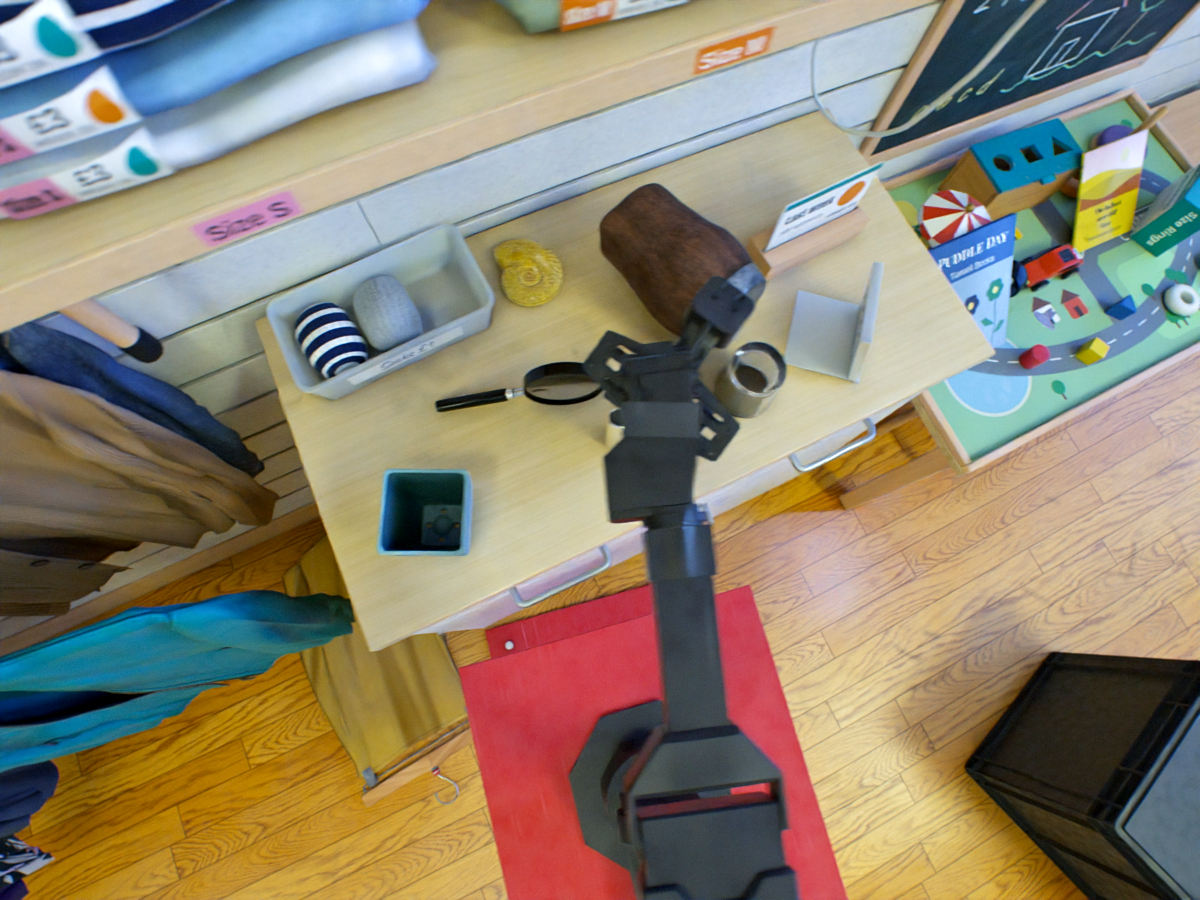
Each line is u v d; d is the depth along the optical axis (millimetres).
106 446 580
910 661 1398
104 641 504
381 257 673
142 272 271
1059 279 1106
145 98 225
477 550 649
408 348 654
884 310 749
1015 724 1324
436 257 717
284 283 683
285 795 1263
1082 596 1457
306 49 241
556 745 754
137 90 223
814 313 739
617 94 306
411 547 627
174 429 722
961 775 1336
